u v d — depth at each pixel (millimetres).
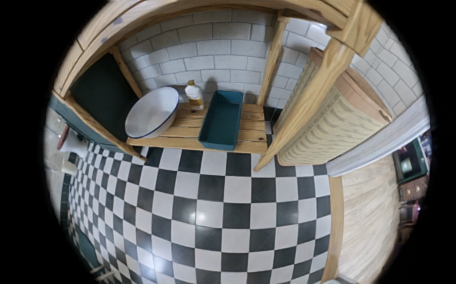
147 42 246
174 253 388
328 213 522
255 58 391
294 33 252
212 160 658
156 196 531
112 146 491
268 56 344
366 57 177
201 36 291
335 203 547
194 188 579
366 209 485
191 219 501
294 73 431
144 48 268
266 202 567
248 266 390
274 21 223
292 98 471
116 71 283
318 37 230
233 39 314
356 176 639
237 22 244
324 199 568
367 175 640
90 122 178
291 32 252
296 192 594
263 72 457
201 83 523
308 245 434
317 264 349
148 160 624
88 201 341
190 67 427
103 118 290
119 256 237
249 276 354
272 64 366
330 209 533
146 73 401
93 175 474
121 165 579
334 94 216
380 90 194
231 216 527
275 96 587
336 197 566
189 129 494
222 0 105
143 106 466
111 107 333
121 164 582
